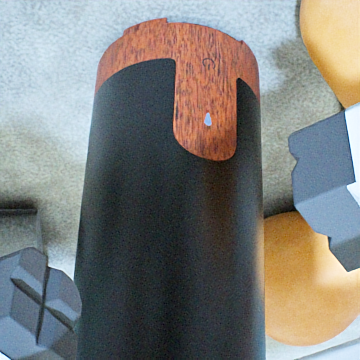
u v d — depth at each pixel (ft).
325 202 0.403
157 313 0.879
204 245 0.933
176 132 1.011
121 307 0.893
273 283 1.344
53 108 1.278
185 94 1.045
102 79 1.127
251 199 1.017
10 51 1.182
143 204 0.959
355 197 0.393
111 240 0.949
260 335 0.935
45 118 1.298
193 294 0.896
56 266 1.655
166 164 0.985
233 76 1.094
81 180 1.424
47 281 0.523
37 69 1.211
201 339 0.869
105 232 0.961
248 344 0.904
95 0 1.103
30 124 1.310
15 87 1.243
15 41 1.166
